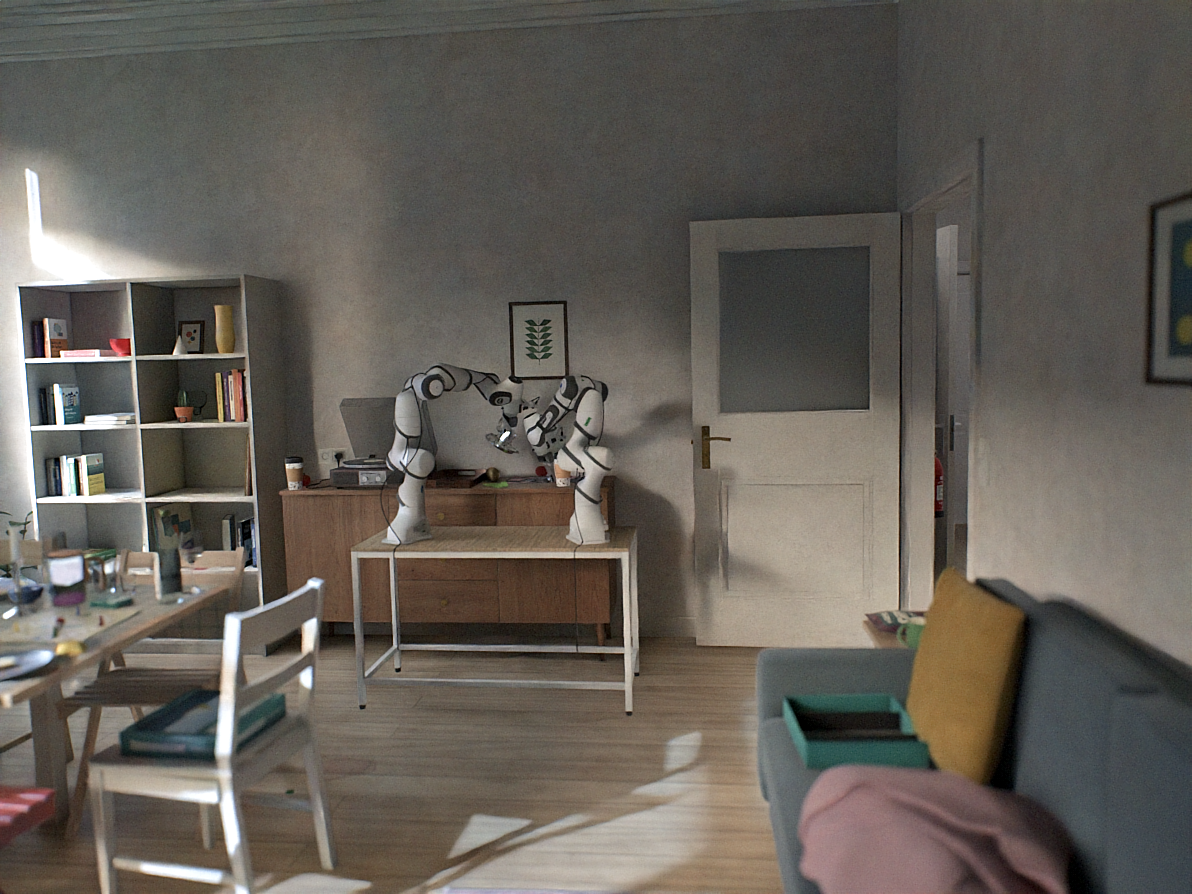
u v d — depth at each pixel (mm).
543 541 3591
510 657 4212
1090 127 2198
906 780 1689
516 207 4365
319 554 4173
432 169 4393
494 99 4330
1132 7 1985
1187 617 1806
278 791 2931
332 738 3340
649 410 4385
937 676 2035
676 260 4306
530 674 3975
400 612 4156
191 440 4634
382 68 4375
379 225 4446
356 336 4510
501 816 2732
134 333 4245
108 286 4392
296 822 2727
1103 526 2163
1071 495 2340
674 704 3587
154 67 4497
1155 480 1921
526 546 3501
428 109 4368
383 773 3041
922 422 4076
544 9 4223
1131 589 2032
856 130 4164
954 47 3269
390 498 4111
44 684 1951
